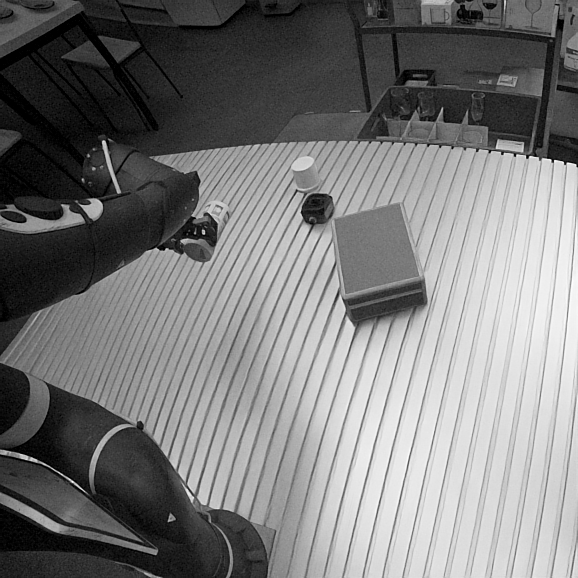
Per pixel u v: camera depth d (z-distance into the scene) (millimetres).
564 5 2931
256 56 3125
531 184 1196
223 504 867
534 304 1053
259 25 3450
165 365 983
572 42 1263
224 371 974
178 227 495
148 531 504
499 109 1630
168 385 963
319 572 810
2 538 310
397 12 1534
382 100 1561
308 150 1276
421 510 874
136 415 928
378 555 827
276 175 1233
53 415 469
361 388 958
